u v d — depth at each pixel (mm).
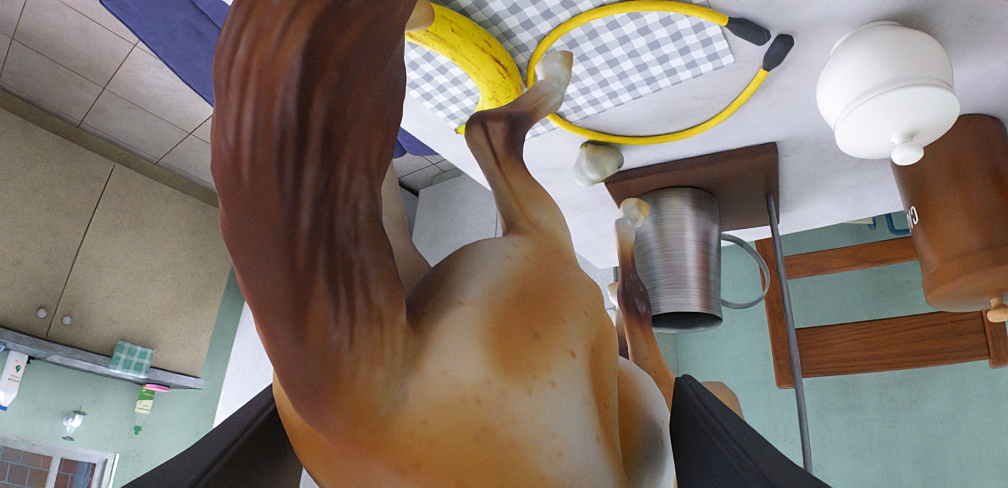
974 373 1026
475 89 407
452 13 321
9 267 1526
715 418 75
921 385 1093
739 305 464
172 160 2029
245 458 68
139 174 1956
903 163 295
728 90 386
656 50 355
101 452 2019
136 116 1756
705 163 459
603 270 1282
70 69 1525
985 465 935
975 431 979
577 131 437
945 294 361
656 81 383
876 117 292
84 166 1790
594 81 389
